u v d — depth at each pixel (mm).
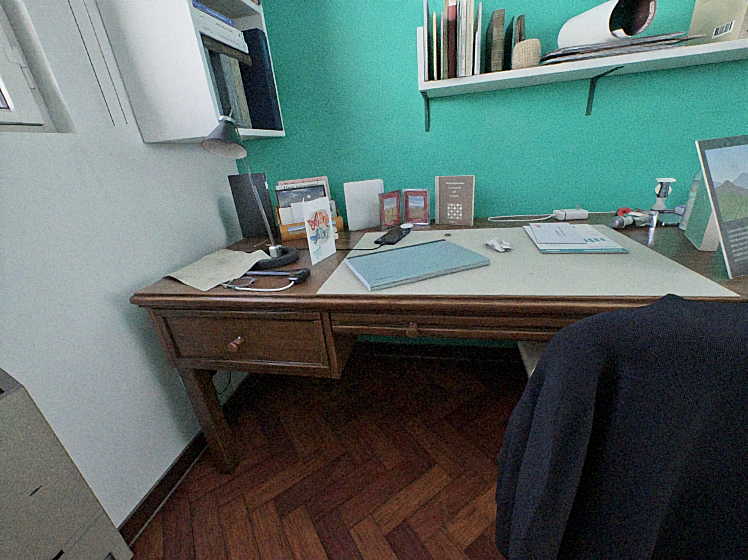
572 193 1228
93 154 860
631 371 438
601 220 1106
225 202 1375
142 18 858
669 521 549
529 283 688
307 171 1396
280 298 755
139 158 989
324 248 973
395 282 732
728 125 1059
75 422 818
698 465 482
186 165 1168
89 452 850
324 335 787
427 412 1317
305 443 1228
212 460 1194
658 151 1124
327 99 1266
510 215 1304
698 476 491
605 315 442
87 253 845
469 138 1222
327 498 1027
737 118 1048
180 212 1141
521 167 1227
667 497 485
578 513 588
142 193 998
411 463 1114
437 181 1205
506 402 1331
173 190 1112
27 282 724
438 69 1154
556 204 1254
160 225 1061
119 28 880
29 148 728
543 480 467
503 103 1156
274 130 1241
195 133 956
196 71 885
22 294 716
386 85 1206
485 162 1244
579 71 930
